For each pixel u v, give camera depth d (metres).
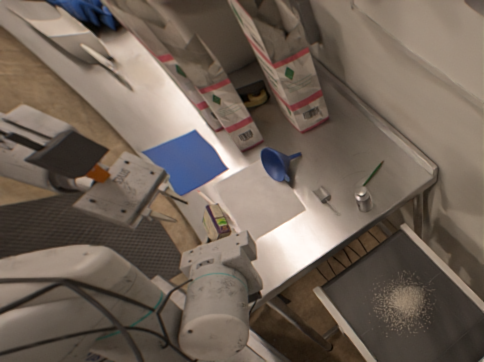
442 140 1.025
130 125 1.301
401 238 1.176
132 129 1.294
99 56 1.350
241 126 1.155
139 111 1.330
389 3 0.822
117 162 0.711
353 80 1.245
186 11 1.238
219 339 0.536
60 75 1.375
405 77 0.977
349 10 1.003
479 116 0.833
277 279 1.020
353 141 1.238
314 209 1.120
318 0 1.113
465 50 0.717
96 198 0.688
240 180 1.183
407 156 1.198
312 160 1.209
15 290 0.429
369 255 1.154
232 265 0.629
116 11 0.997
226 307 0.542
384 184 1.151
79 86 1.362
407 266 1.130
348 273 1.128
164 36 1.014
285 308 1.196
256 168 1.203
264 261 1.047
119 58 1.430
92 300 0.424
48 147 0.606
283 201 1.137
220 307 0.536
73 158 0.616
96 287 0.452
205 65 1.091
